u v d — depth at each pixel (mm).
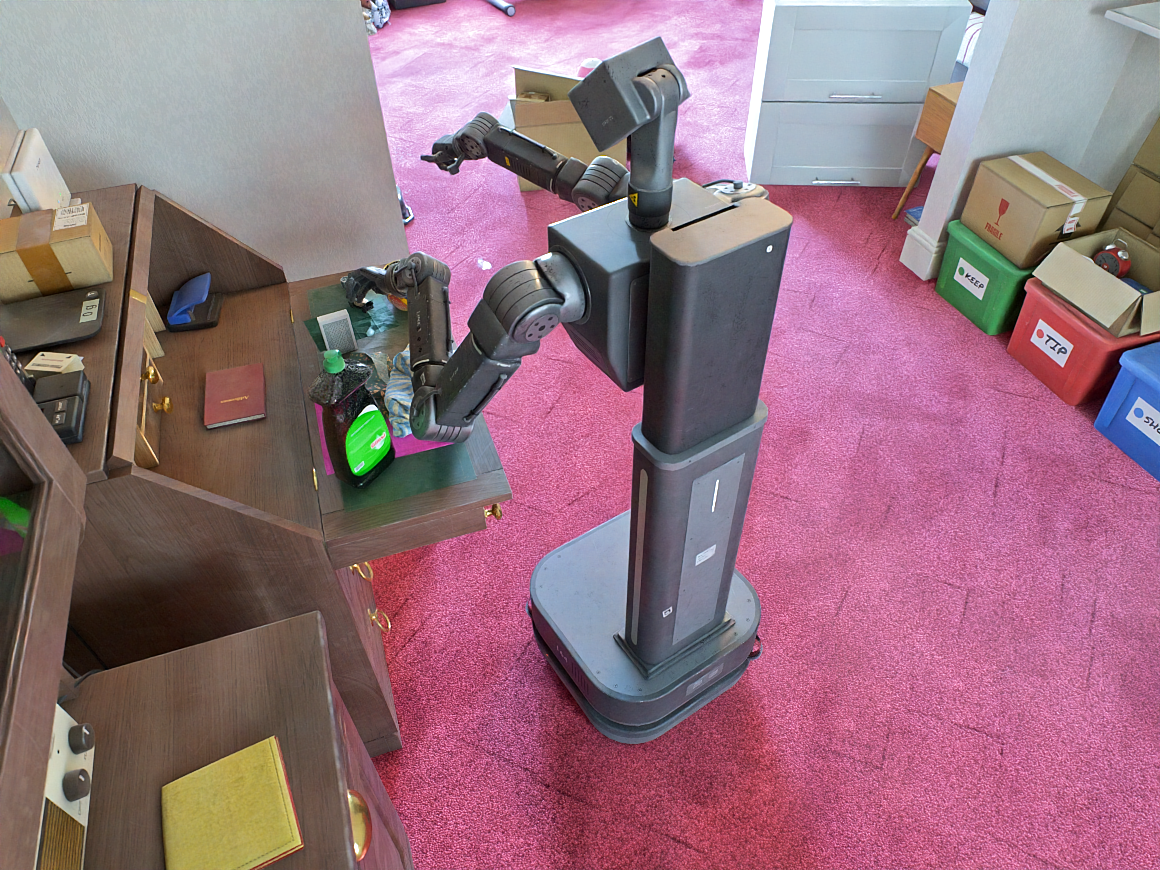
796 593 2082
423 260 1441
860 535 2213
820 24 3164
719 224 1046
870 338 2839
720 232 1031
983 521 2240
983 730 1810
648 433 1240
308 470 1415
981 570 2122
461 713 1864
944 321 2901
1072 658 1934
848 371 2712
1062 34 2530
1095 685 1883
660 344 1101
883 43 3201
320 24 1827
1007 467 2384
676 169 3787
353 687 1577
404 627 2031
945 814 1682
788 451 2449
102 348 1223
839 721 1832
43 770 578
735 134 4046
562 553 1881
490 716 1857
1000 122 2691
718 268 1014
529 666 1947
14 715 559
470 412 1308
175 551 1178
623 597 1790
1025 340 2670
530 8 5540
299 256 2190
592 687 1655
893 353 2776
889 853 1630
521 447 2483
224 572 1242
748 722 1835
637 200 1126
